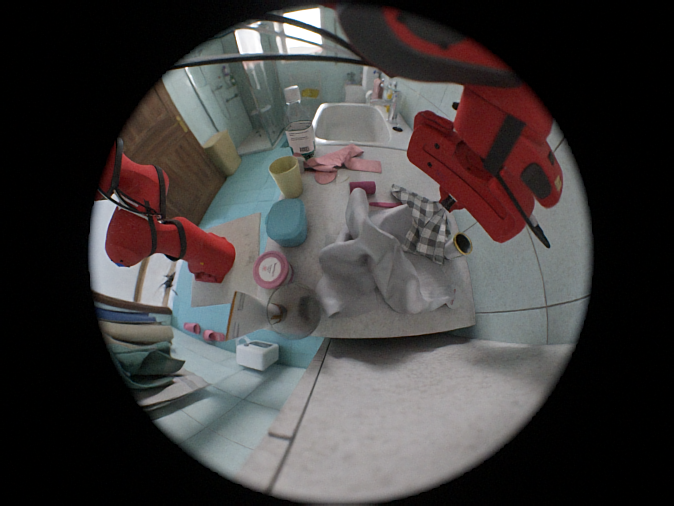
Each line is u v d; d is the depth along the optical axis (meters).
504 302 0.171
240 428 0.239
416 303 0.222
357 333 0.239
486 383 0.074
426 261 0.272
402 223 0.293
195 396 0.288
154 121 0.384
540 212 0.103
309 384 0.122
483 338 0.202
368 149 0.424
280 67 1.135
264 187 1.500
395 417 0.068
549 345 0.061
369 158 0.404
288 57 0.052
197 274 0.372
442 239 0.278
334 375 0.147
